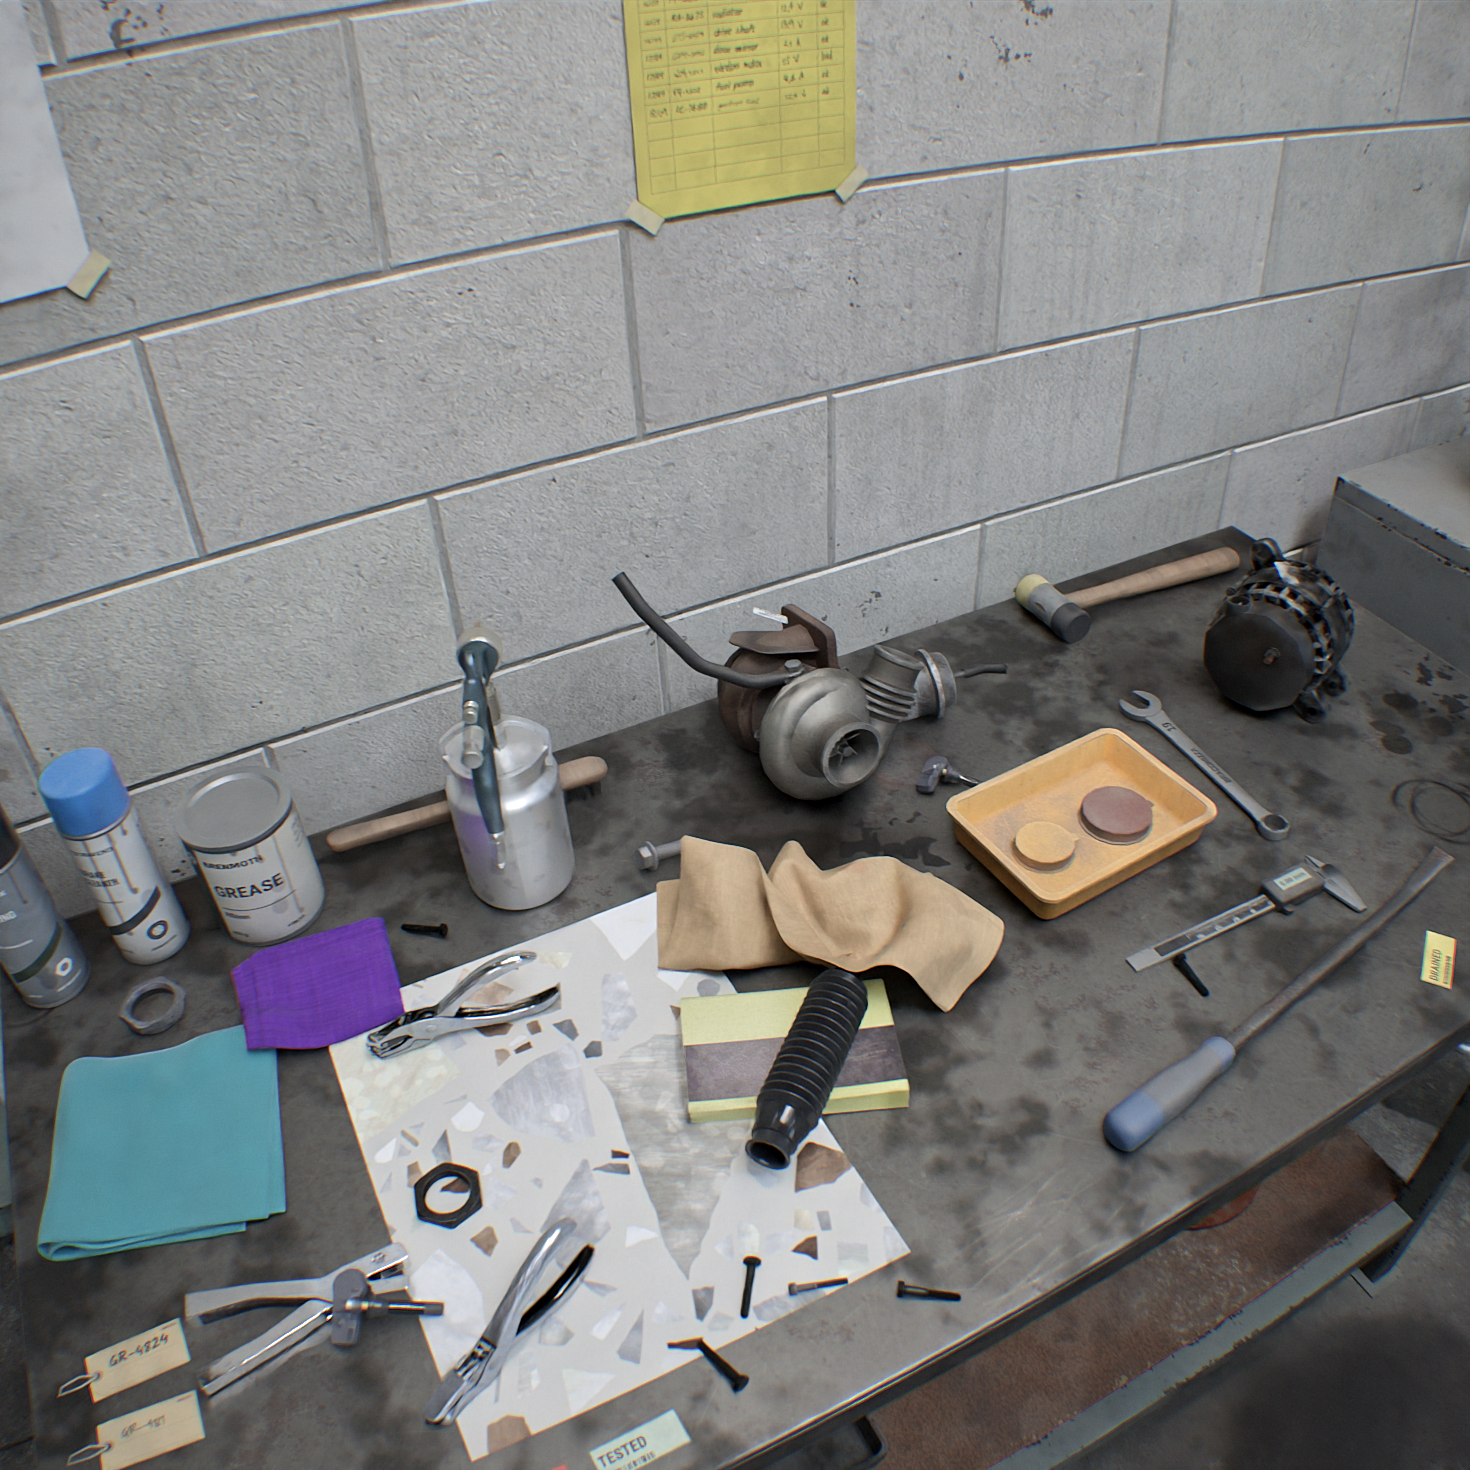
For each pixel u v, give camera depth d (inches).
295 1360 29.47
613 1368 29.30
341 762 45.46
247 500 38.21
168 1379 28.92
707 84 37.40
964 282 46.46
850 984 36.04
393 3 32.02
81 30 28.56
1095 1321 56.60
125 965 40.42
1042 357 50.36
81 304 32.51
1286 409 59.66
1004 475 53.10
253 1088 36.01
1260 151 49.46
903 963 35.92
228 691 41.58
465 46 33.55
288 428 37.57
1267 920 40.23
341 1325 29.46
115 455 35.35
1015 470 53.24
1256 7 45.07
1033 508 55.22
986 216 45.19
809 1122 33.12
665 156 38.18
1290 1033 36.50
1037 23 41.38
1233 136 48.39
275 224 33.95
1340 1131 63.96
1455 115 53.71
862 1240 31.93
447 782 40.12
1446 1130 55.54
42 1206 32.91
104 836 36.89
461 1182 33.69
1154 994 38.08
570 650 47.69
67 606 37.18
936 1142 34.31
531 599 45.46
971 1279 30.91
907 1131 34.65
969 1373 54.97
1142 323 52.04
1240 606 46.56
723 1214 32.72
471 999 38.98
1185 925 40.29
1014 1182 33.14
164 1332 29.91
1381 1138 71.29
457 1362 28.23
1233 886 41.56
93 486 35.52
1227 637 47.48
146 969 40.27
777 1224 32.42
